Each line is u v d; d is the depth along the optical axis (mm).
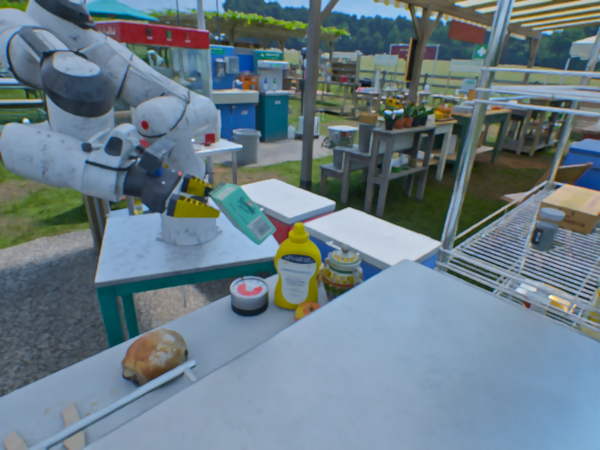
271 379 461
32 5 792
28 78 703
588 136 3974
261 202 2184
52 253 2661
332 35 16933
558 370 505
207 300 2257
